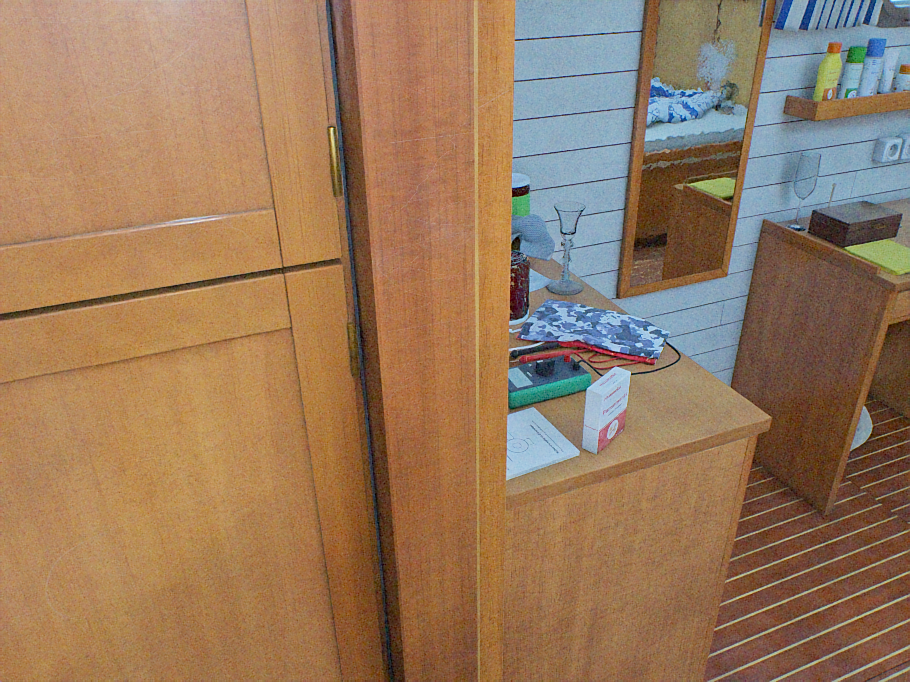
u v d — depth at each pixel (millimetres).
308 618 865
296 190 627
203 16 547
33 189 555
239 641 839
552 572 1027
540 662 1113
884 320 1845
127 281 606
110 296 621
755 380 2312
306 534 807
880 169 2248
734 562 2003
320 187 633
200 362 669
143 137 568
